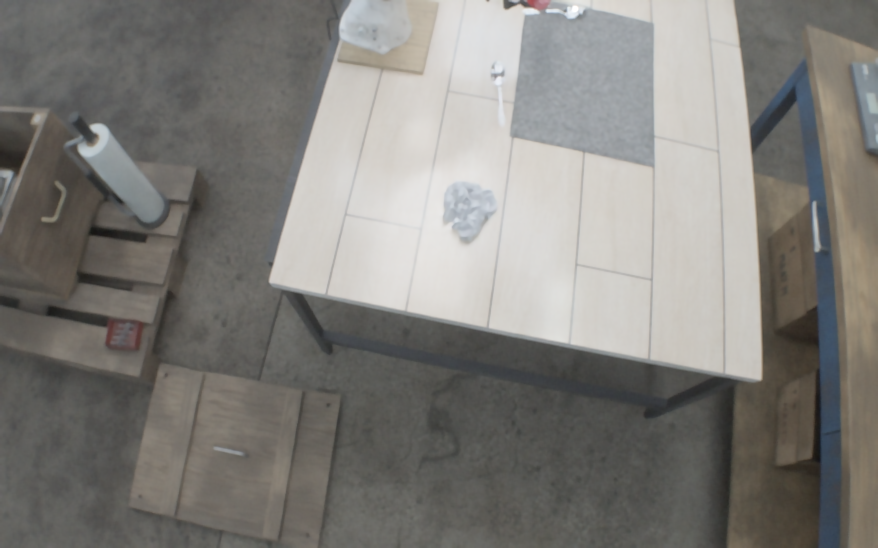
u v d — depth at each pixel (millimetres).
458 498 1855
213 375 1961
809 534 1589
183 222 2067
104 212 2058
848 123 1322
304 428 1902
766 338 1818
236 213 2216
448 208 1383
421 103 1526
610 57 1587
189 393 1919
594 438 1924
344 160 1462
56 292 1836
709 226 1405
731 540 1593
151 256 1995
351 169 1453
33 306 1945
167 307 2078
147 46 2530
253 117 2376
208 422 1903
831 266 1266
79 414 1929
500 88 1531
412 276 1353
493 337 2049
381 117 1509
